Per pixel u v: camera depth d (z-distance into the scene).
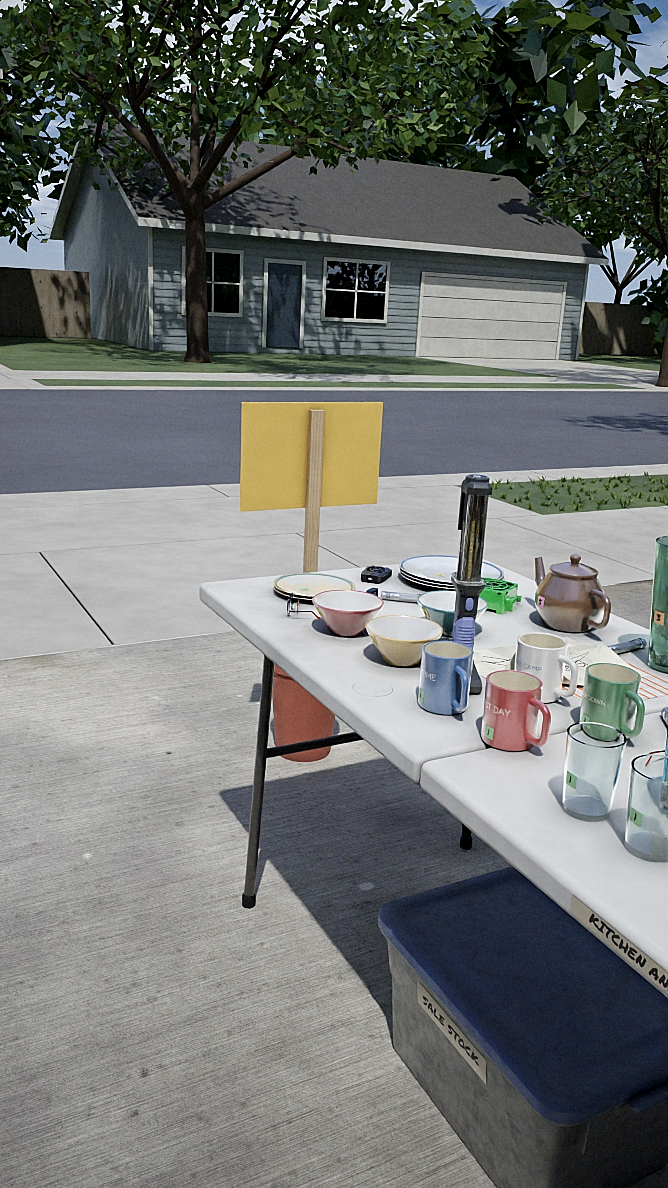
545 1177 1.386
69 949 1.991
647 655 1.746
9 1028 1.771
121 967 1.946
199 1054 1.734
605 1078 1.358
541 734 1.302
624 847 1.110
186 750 2.887
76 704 3.166
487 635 1.809
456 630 1.531
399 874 2.314
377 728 1.399
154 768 2.768
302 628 1.794
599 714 1.375
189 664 3.559
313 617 1.860
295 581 2.042
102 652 3.633
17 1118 1.581
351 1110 1.631
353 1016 1.846
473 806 1.194
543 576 1.956
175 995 1.876
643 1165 1.508
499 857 2.408
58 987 1.882
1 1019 1.792
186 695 3.283
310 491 2.674
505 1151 1.453
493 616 1.923
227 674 3.484
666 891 1.029
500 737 1.331
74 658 3.559
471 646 1.539
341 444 2.701
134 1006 1.842
